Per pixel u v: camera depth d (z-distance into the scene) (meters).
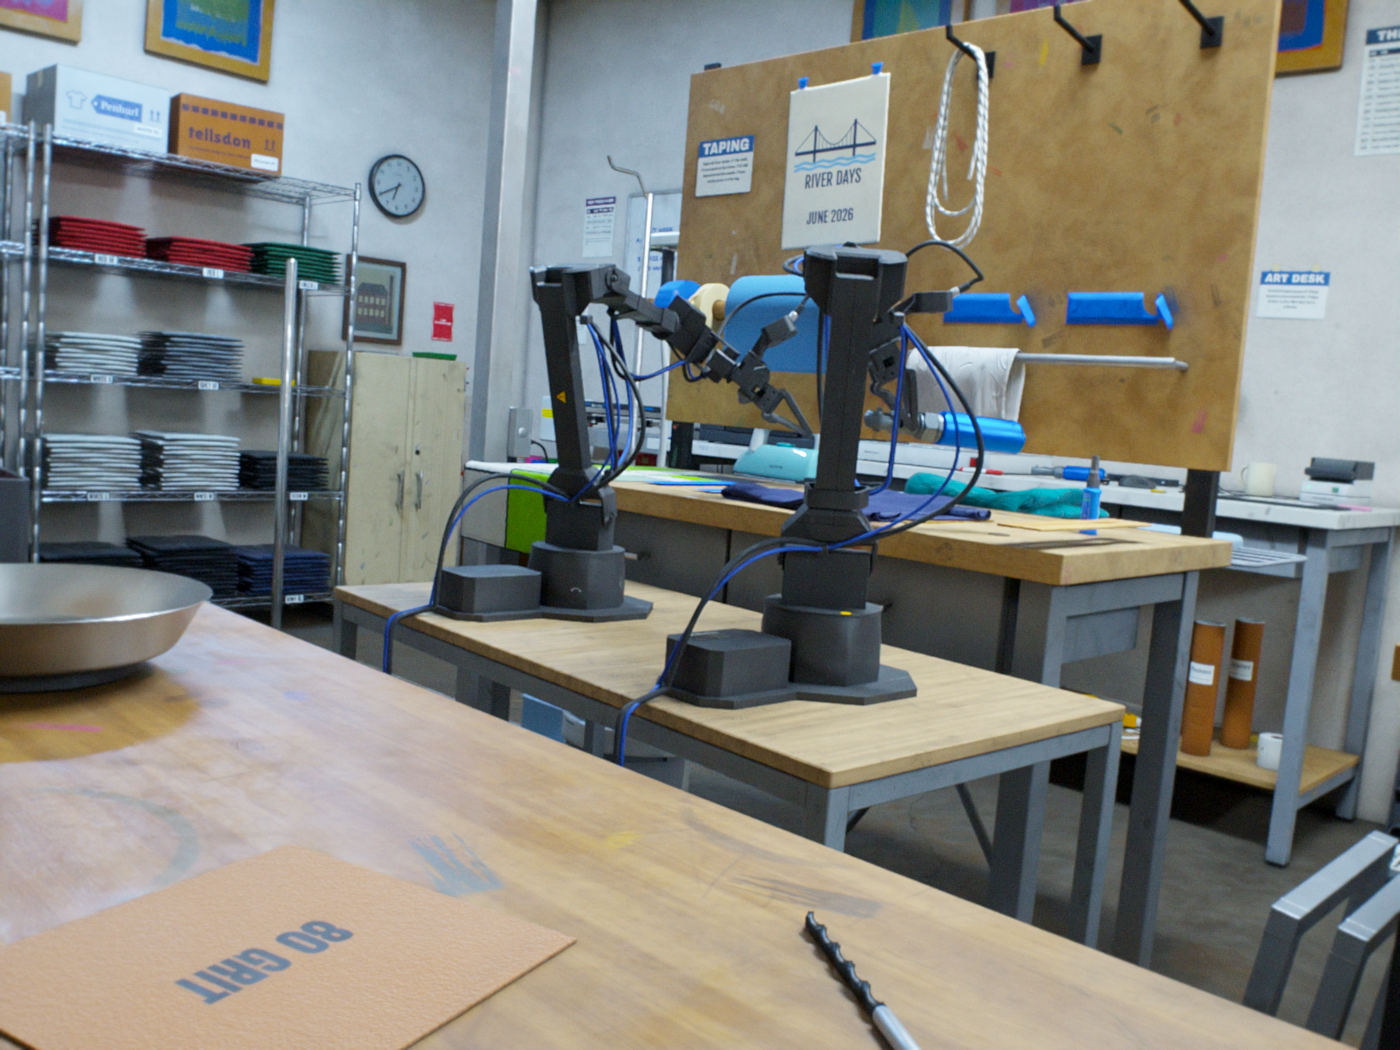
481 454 2.549
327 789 0.404
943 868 2.823
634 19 5.519
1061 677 4.091
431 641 1.435
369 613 1.555
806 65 2.271
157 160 4.277
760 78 2.352
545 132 5.985
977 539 1.478
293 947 0.287
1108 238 1.859
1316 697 3.514
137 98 4.287
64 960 0.271
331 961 0.282
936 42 2.069
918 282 2.105
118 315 4.681
